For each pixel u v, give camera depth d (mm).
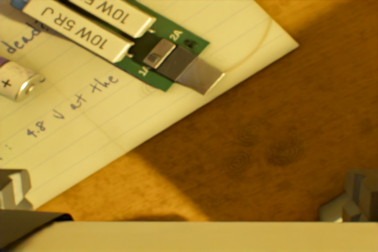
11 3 204
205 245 60
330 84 201
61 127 215
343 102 202
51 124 216
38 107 214
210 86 200
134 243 60
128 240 61
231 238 61
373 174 110
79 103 212
